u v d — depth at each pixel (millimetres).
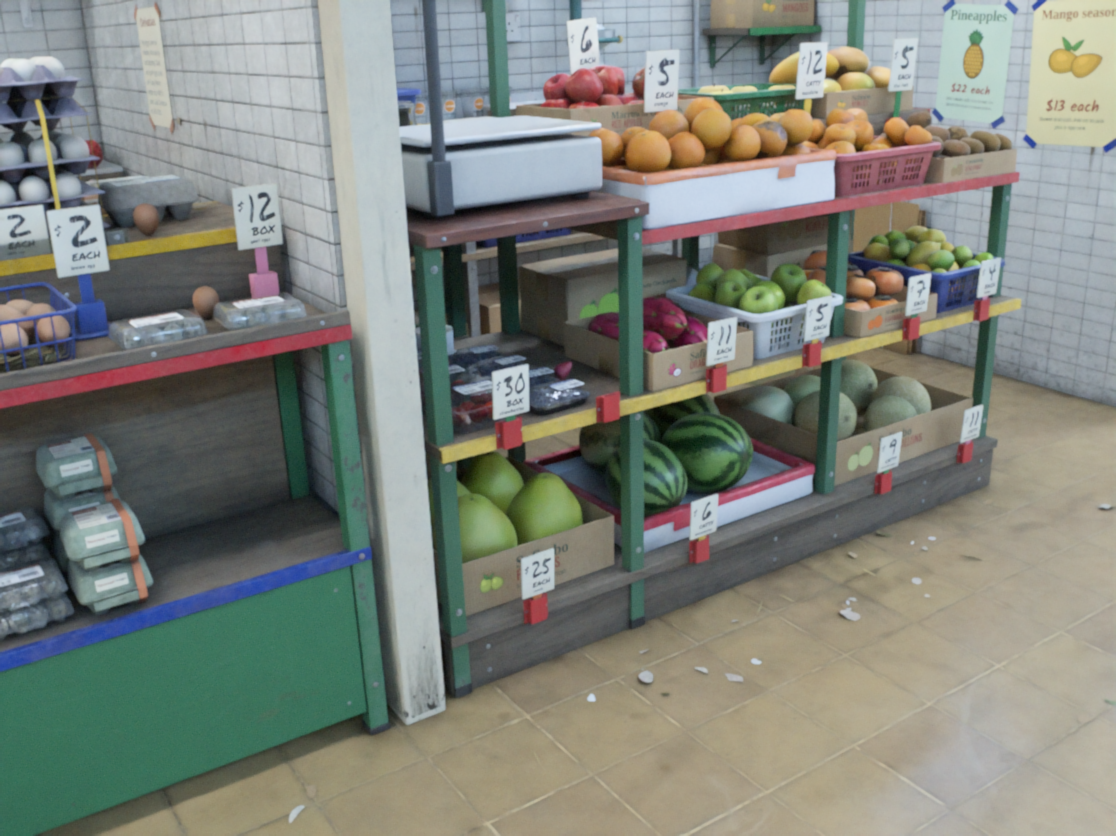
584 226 2098
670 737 1876
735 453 2337
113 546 1583
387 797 1753
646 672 2063
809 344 2226
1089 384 3372
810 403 2671
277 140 1808
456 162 1796
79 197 1685
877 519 2581
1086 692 1946
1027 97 3334
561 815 1700
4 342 1449
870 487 2516
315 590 1769
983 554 2456
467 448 1840
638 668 2079
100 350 1582
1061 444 3050
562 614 2104
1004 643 2110
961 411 2722
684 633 2191
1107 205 3195
